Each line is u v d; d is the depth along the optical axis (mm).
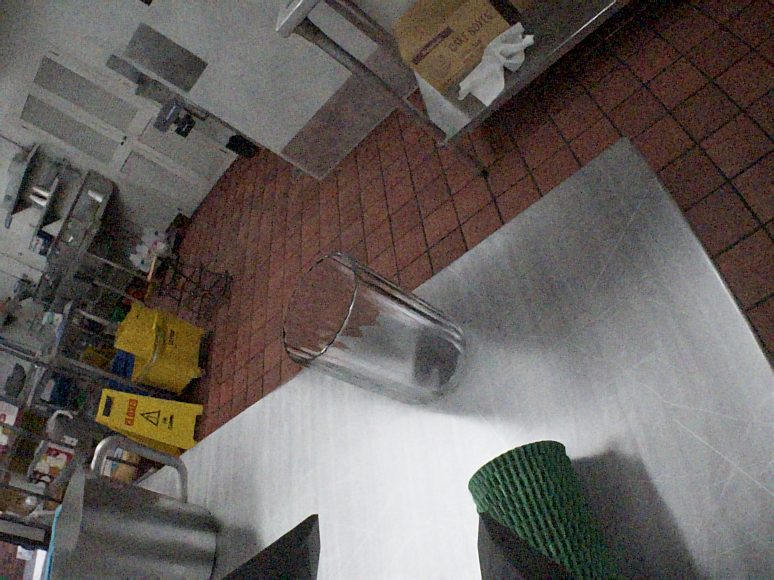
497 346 295
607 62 1508
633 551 187
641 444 206
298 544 95
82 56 3509
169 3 1912
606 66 1506
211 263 3769
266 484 419
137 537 385
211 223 4238
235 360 2737
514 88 1469
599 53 1552
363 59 2249
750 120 1048
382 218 2166
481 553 105
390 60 2264
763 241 938
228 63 2182
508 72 1501
